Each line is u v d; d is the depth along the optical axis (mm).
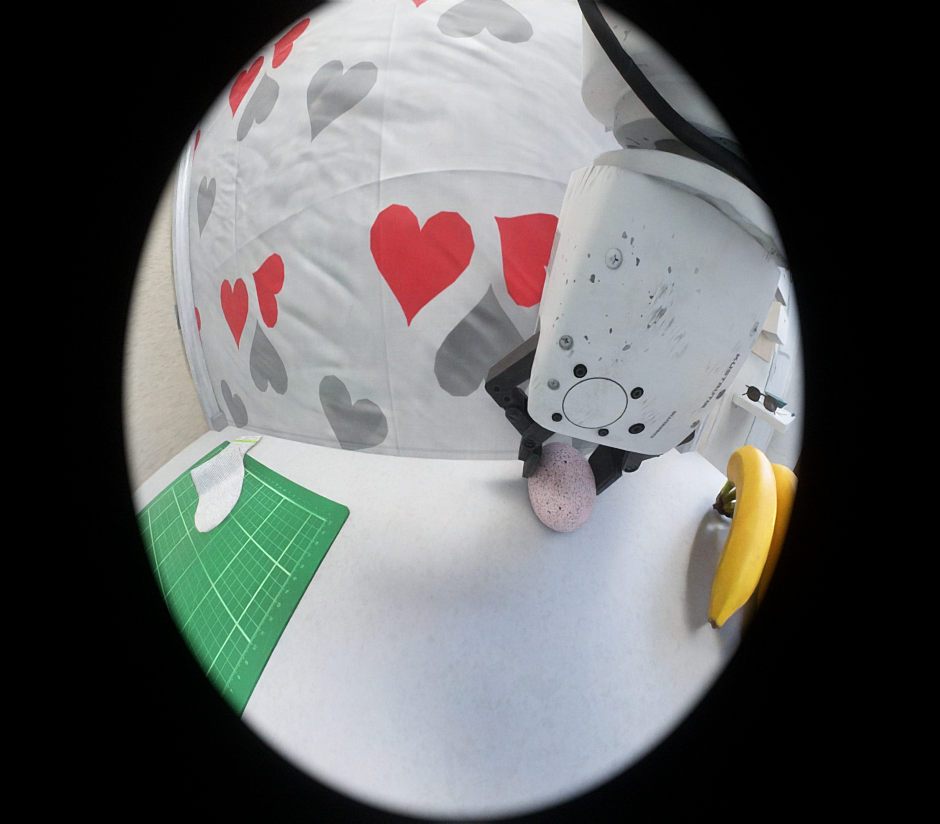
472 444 207
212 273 130
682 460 170
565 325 56
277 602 66
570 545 121
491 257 145
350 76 75
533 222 132
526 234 136
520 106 94
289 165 103
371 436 209
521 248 141
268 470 162
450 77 84
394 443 211
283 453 195
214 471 111
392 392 189
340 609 80
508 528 141
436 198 129
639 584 80
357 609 83
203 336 164
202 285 133
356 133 102
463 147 112
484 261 146
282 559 91
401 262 147
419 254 145
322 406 199
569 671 54
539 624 80
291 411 204
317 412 202
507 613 88
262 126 74
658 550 94
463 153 114
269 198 113
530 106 93
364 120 98
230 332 164
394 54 70
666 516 115
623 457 100
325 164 110
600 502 150
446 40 66
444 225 137
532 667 61
